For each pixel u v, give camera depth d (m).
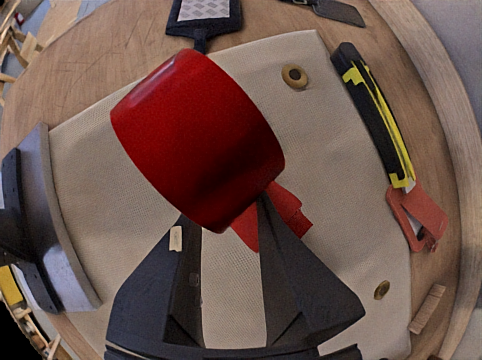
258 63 0.173
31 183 0.088
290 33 0.187
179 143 0.061
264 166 0.080
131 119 0.059
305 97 0.176
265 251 0.085
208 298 0.129
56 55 0.127
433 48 0.185
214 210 0.072
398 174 0.160
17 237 0.052
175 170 0.060
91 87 0.137
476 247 0.165
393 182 0.170
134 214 0.130
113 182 0.130
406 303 0.162
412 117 0.209
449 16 0.135
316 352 0.058
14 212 0.060
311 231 0.156
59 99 0.125
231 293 0.134
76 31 0.138
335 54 0.179
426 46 0.196
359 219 0.166
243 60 0.171
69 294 0.078
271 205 0.092
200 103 0.063
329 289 0.051
